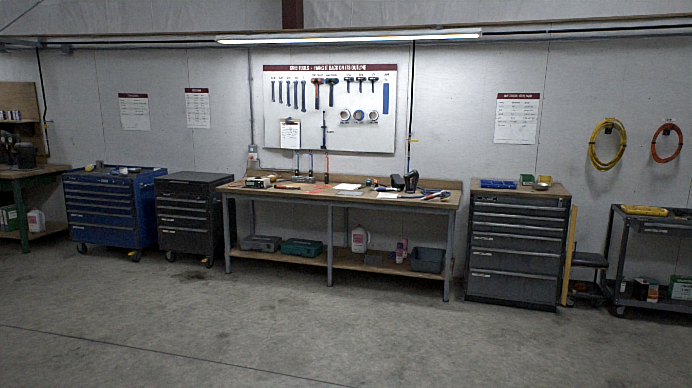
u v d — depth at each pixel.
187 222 4.784
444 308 3.993
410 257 4.234
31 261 5.042
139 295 4.204
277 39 4.111
